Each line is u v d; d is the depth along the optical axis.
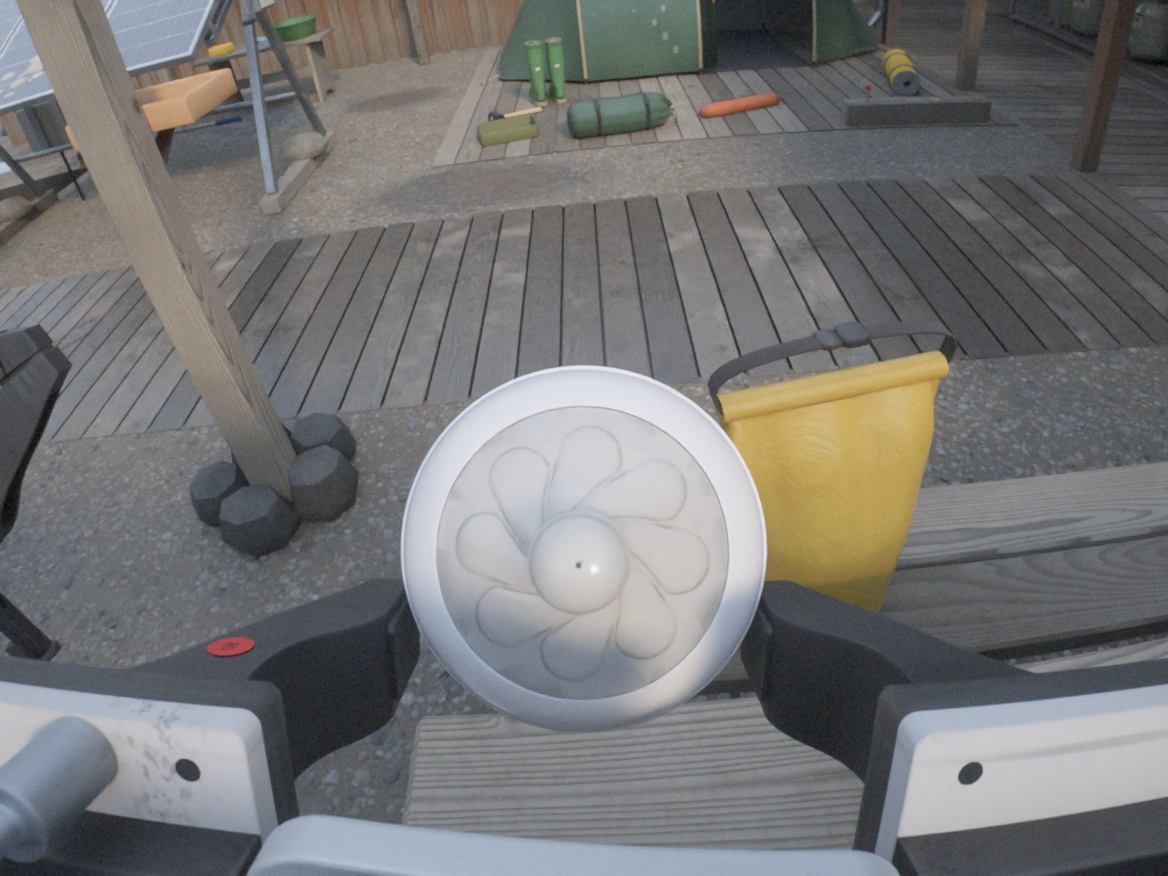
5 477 0.209
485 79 4.638
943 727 0.065
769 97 3.521
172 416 2.009
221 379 1.416
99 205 3.781
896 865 0.066
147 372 2.223
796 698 0.117
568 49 4.159
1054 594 0.752
